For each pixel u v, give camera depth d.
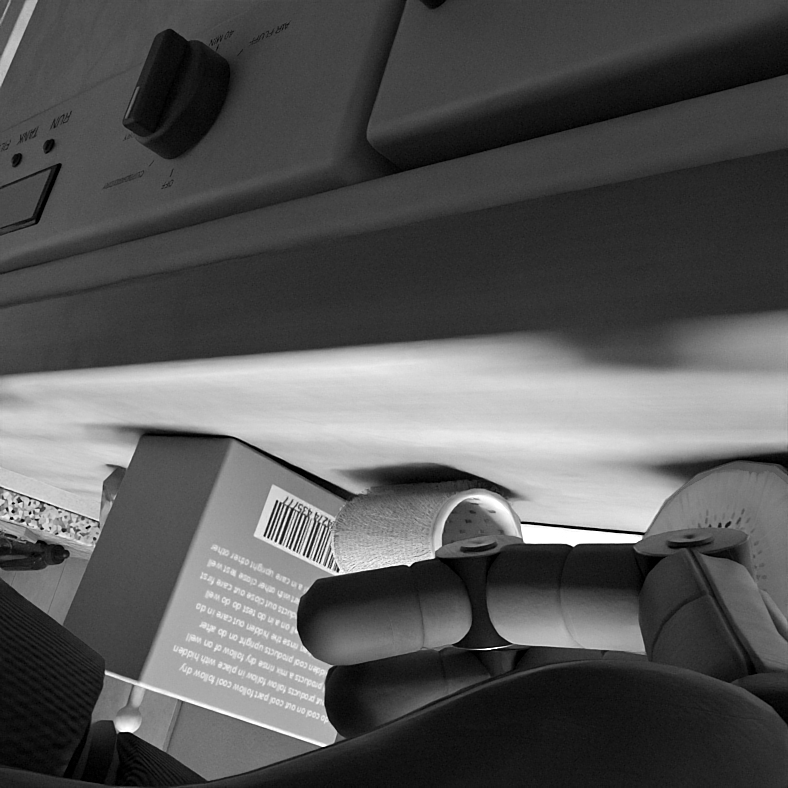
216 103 0.366
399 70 0.295
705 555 0.134
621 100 0.244
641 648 0.142
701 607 0.110
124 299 0.317
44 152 0.482
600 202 0.191
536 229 0.200
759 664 0.092
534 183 0.246
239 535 0.337
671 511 0.229
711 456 0.221
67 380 0.328
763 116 0.205
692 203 0.176
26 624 0.125
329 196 0.307
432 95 0.278
